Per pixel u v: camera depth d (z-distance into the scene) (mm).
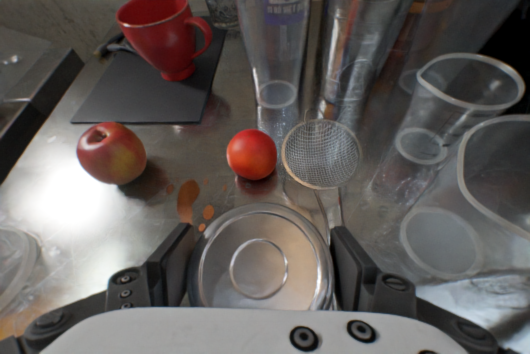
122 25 298
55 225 263
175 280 102
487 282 199
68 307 76
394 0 210
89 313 74
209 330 53
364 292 89
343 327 55
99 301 79
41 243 252
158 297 90
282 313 60
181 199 266
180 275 108
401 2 214
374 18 223
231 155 246
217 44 431
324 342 50
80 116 354
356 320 57
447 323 73
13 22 647
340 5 227
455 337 68
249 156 236
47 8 617
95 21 643
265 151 240
